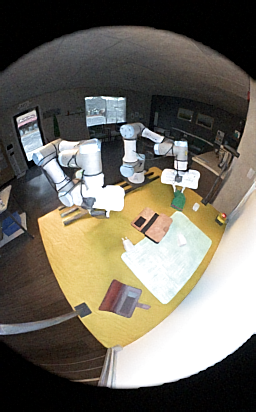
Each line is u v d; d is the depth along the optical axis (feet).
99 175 1.114
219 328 0.227
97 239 1.855
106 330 0.873
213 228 2.007
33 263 3.674
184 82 3.828
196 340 0.270
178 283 1.344
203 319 0.468
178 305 1.102
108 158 10.165
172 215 2.235
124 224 2.077
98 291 1.287
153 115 14.235
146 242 1.839
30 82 1.939
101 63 2.451
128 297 1.237
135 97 11.099
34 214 5.526
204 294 0.850
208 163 4.251
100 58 1.877
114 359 0.387
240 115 4.108
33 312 2.126
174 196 2.638
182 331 0.501
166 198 2.577
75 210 2.239
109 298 1.111
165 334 0.609
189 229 2.005
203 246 1.739
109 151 11.437
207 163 4.223
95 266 1.543
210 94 3.924
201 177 4.526
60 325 2.099
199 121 9.416
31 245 4.244
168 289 1.296
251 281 0.328
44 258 3.948
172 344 0.384
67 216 2.143
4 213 2.765
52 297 2.876
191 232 1.957
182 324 0.616
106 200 1.283
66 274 1.403
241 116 4.146
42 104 6.014
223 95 2.846
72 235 1.872
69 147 1.359
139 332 0.856
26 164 9.135
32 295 2.668
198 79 2.502
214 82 1.887
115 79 5.606
